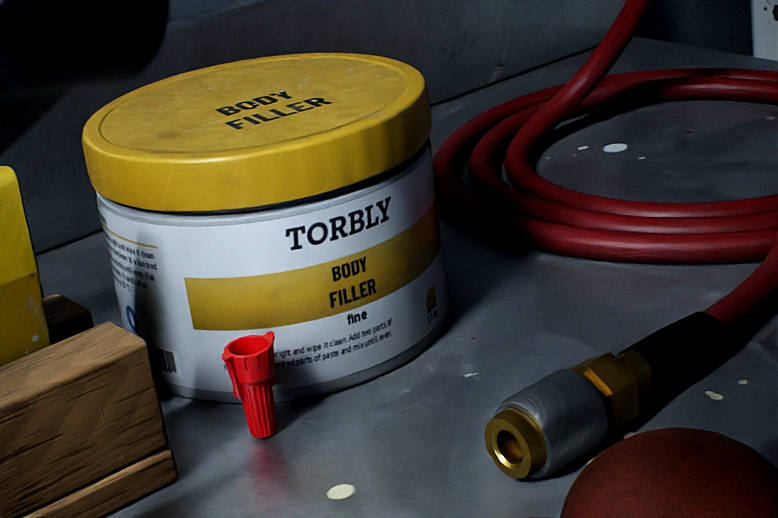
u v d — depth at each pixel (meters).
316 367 0.477
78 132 0.636
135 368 0.421
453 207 0.614
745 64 0.790
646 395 0.444
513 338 0.506
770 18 0.865
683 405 0.447
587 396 0.417
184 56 0.664
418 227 0.489
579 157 0.674
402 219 0.480
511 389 0.471
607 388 0.424
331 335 0.474
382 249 0.475
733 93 0.725
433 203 0.504
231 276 0.462
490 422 0.415
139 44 0.158
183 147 0.460
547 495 0.409
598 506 0.310
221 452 0.455
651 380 0.440
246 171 0.446
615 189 0.630
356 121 0.464
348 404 0.475
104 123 0.500
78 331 0.446
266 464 0.445
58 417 0.407
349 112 0.473
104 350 0.418
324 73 0.524
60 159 0.634
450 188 0.623
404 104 0.474
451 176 0.636
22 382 0.404
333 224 0.461
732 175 0.630
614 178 0.643
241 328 0.469
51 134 0.627
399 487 0.423
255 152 0.445
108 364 0.414
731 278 0.530
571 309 0.522
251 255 0.458
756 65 0.786
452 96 0.785
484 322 0.521
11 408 0.395
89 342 0.425
